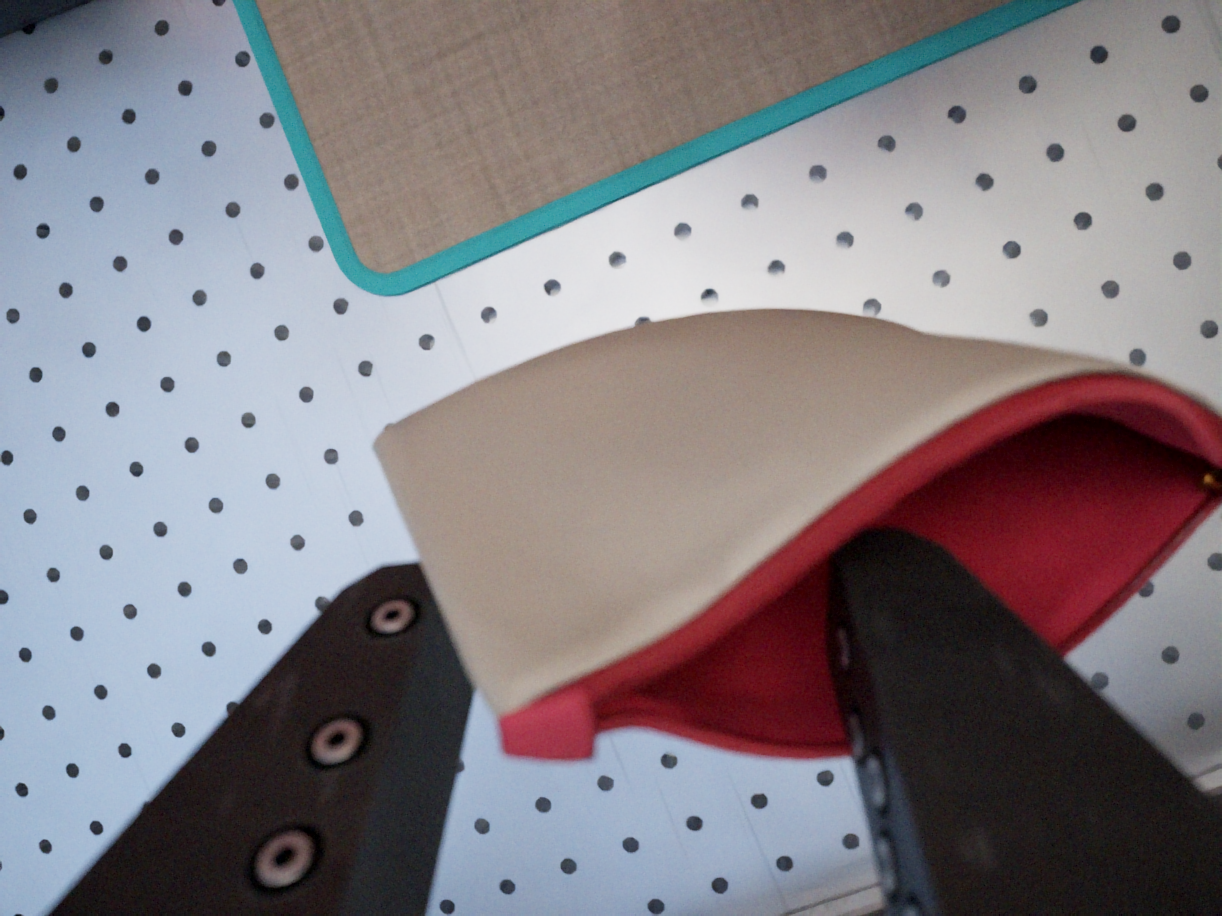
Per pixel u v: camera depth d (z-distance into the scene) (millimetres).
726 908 308
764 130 291
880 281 292
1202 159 279
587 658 92
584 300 303
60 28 319
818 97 288
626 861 311
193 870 88
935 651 102
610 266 302
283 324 315
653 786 309
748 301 297
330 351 314
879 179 291
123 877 88
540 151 299
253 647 323
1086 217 287
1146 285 283
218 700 325
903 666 100
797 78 289
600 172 297
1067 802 83
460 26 300
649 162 295
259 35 308
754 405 115
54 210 323
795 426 105
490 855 317
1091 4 281
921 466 92
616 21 294
